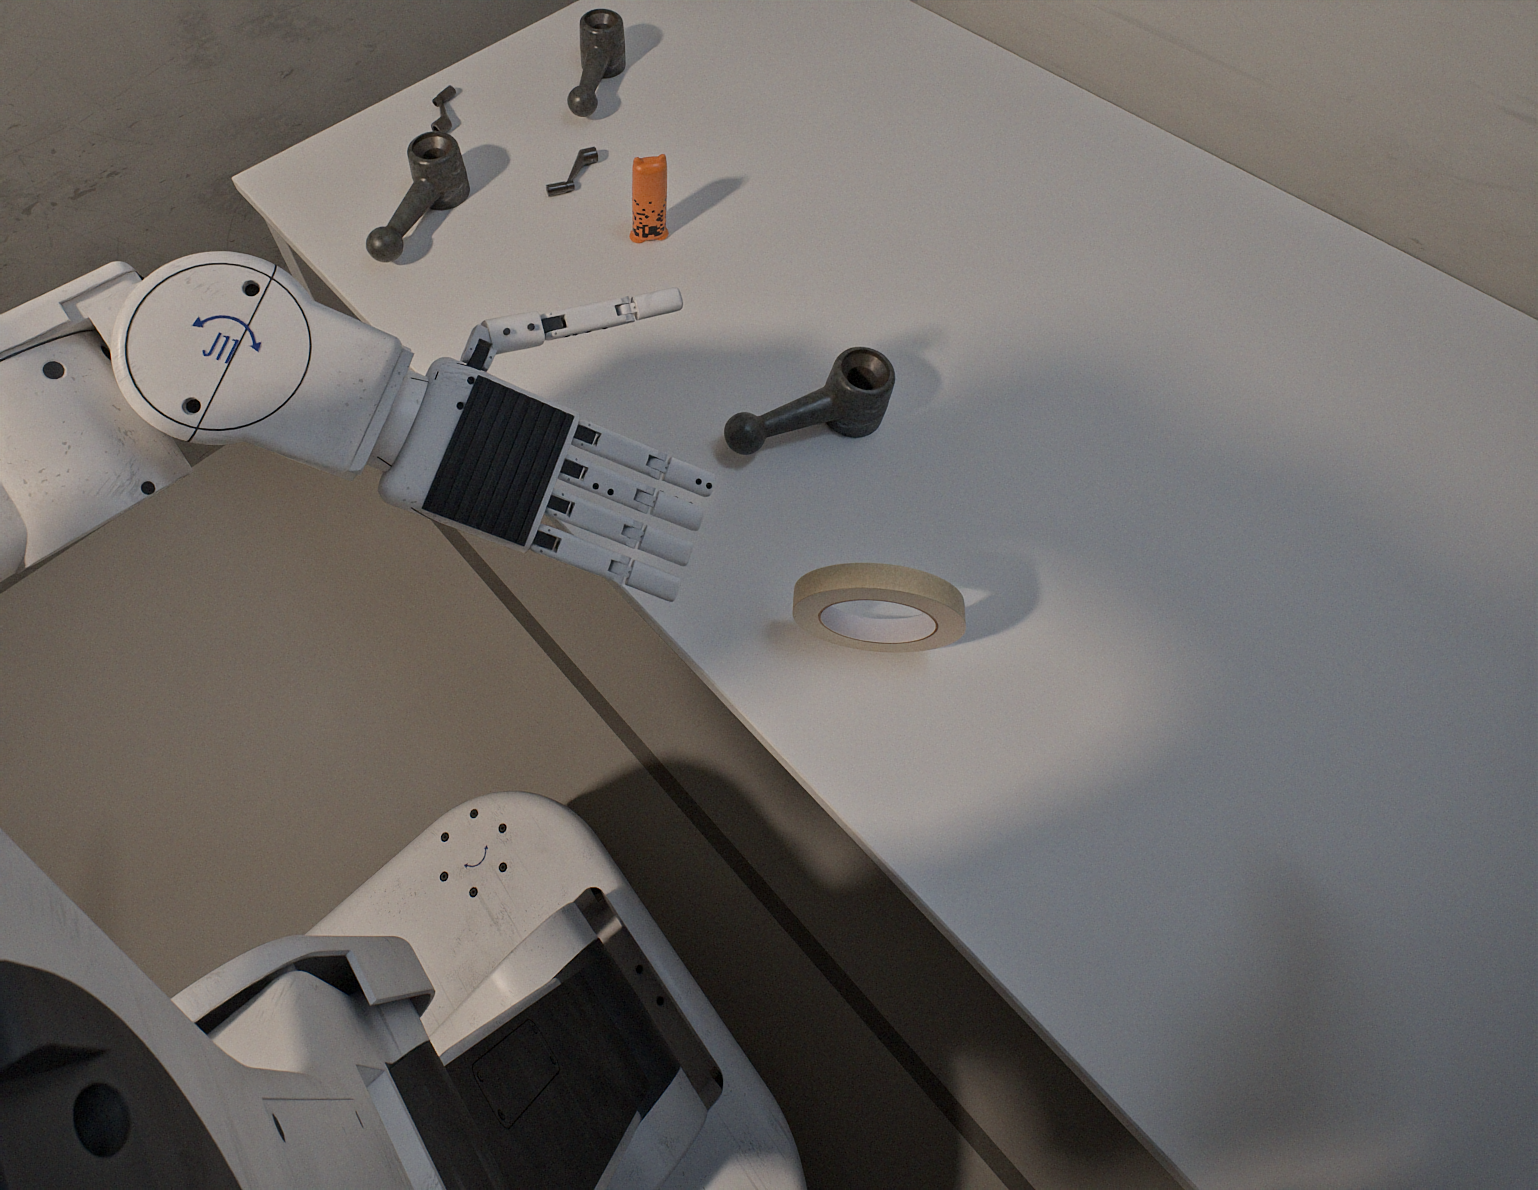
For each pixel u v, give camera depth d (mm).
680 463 479
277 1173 159
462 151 941
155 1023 141
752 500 692
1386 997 506
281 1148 170
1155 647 628
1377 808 567
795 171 936
